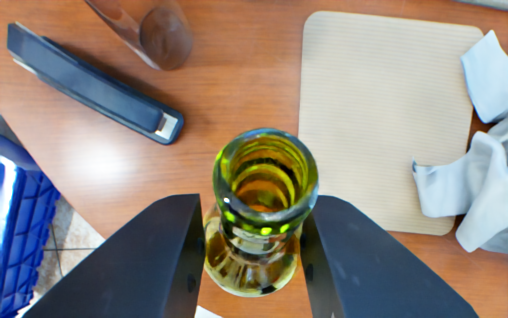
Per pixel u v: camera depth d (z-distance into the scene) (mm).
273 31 240
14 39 207
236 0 229
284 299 358
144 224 83
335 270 72
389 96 263
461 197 293
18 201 768
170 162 291
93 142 277
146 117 227
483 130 277
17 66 245
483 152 259
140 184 298
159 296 62
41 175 798
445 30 237
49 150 277
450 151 284
